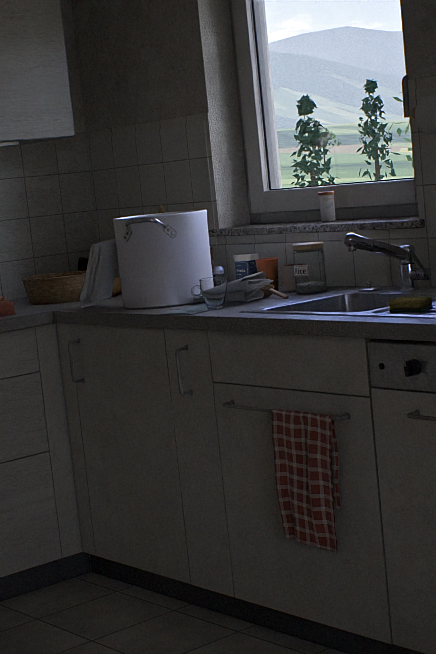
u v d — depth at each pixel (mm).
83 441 4067
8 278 4645
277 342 3268
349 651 3334
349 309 3658
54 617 3865
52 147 4748
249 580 3511
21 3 4256
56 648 3601
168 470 3729
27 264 4694
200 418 3570
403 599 3057
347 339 3068
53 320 4057
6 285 4640
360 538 3140
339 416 3087
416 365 2888
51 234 4756
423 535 2973
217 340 3457
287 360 3248
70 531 4144
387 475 3034
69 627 3764
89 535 4128
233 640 3526
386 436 3017
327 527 3174
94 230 4878
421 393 2909
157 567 3851
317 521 3180
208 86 4269
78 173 4825
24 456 4026
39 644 3647
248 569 3507
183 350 3583
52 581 4183
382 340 3013
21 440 4018
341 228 3828
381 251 3464
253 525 3460
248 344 3358
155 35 4430
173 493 3727
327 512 3163
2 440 3974
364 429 3070
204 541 3645
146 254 3785
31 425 4039
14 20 4241
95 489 4056
